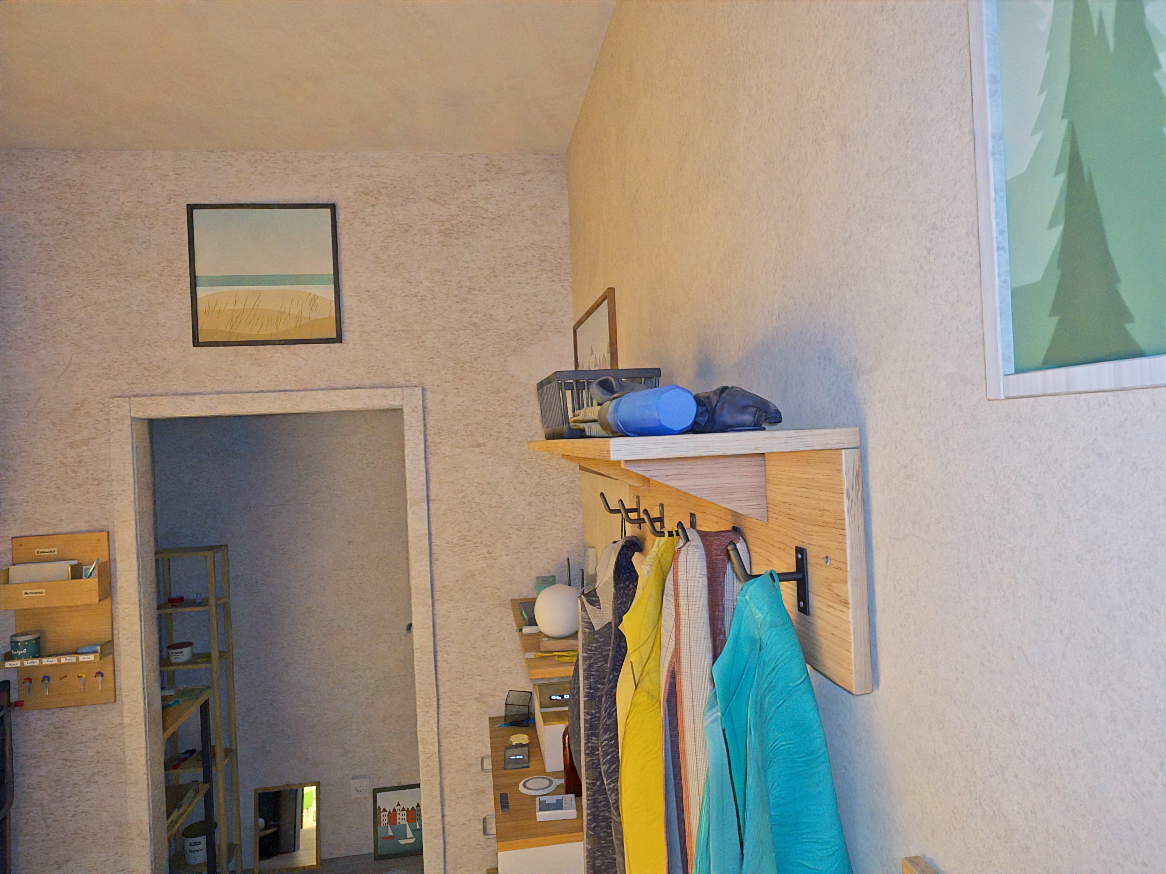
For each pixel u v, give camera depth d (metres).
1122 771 0.449
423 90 2.104
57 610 2.356
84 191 2.393
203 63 1.903
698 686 0.949
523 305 2.594
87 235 2.393
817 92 0.786
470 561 2.558
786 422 0.901
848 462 0.716
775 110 0.891
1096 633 0.463
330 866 3.417
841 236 0.751
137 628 2.388
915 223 0.628
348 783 3.502
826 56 0.764
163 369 2.422
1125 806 0.448
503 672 2.571
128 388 2.406
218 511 3.432
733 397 0.810
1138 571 0.432
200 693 3.043
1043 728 0.511
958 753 0.603
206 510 3.424
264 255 2.463
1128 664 0.441
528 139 2.482
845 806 0.798
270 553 3.463
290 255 2.475
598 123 1.997
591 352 2.227
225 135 2.339
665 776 1.001
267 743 3.452
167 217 2.429
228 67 1.928
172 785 3.119
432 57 1.926
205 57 1.874
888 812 0.713
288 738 3.466
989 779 0.568
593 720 1.585
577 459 1.476
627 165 1.680
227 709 3.428
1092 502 0.461
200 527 3.420
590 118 2.112
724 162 1.069
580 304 2.451
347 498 3.515
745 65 0.976
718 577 0.988
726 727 0.788
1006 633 0.542
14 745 2.347
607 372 1.353
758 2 0.926
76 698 2.361
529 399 2.593
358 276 2.514
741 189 1.010
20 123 2.190
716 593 0.990
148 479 2.493
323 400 2.478
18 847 2.346
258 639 3.451
